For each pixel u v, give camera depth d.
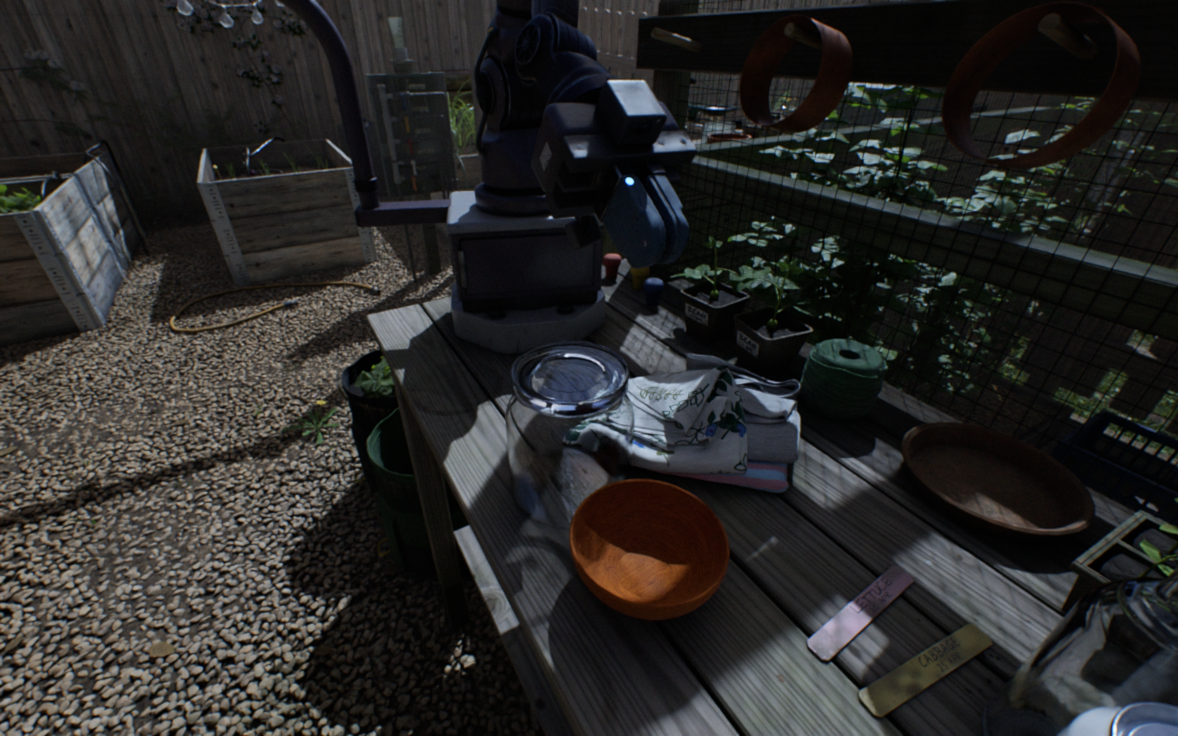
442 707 1.073
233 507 1.541
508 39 0.576
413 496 1.151
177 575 1.344
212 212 2.729
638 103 0.316
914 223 0.594
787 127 0.549
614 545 0.431
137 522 1.492
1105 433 1.703
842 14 0.541
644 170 0.339
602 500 0.433
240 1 3.772
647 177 0.333
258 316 2.597
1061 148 0.368
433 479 0.960
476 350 0.729
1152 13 0.362
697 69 0.730
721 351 0.724
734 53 0.670
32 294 2.332
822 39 0.489
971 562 0.430
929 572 0.422
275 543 1.426
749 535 0.455
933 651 0.366
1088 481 1.487
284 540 1.428
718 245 0.698
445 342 0.749
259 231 2.863
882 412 0.604
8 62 3.375
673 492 0.433
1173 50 0.358
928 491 0.474
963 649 0.367
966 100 0.426
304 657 1.161
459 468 0.528
